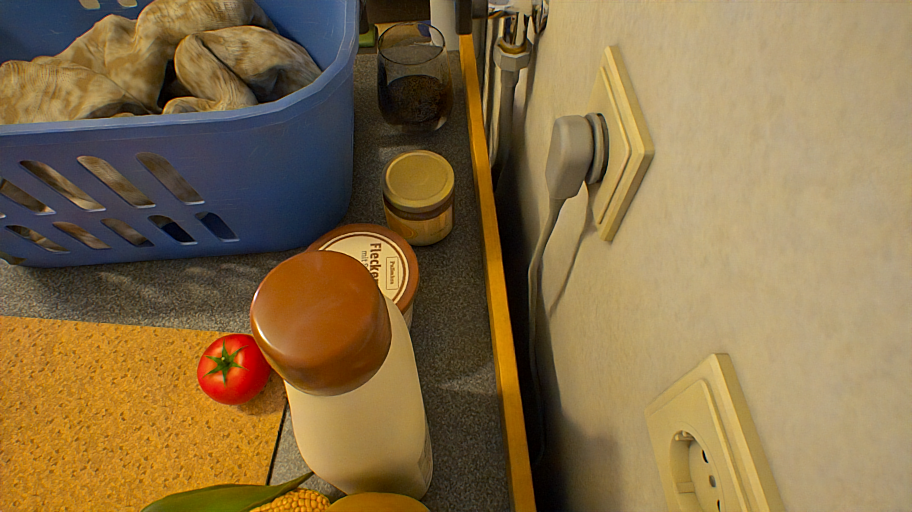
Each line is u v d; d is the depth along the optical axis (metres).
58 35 0.577
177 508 0.349
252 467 0.413
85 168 0.362
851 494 0.136
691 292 0.216
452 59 0.673
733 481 0.175
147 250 0.494
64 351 0.467
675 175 0.224
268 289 0.200
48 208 0.443
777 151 0.157
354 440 0.234
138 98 0.495
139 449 0.422
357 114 0.623
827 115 0.137
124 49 0.507
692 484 0.221
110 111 0.444
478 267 0.510
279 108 0.318
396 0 1.265
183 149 0.349
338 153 0.431
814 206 0.143
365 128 0.611
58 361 0.462
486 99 0.922
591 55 0.328
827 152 0.137
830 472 0.143
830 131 0.136
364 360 0.200
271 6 0.569
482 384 0.449
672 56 0.220
